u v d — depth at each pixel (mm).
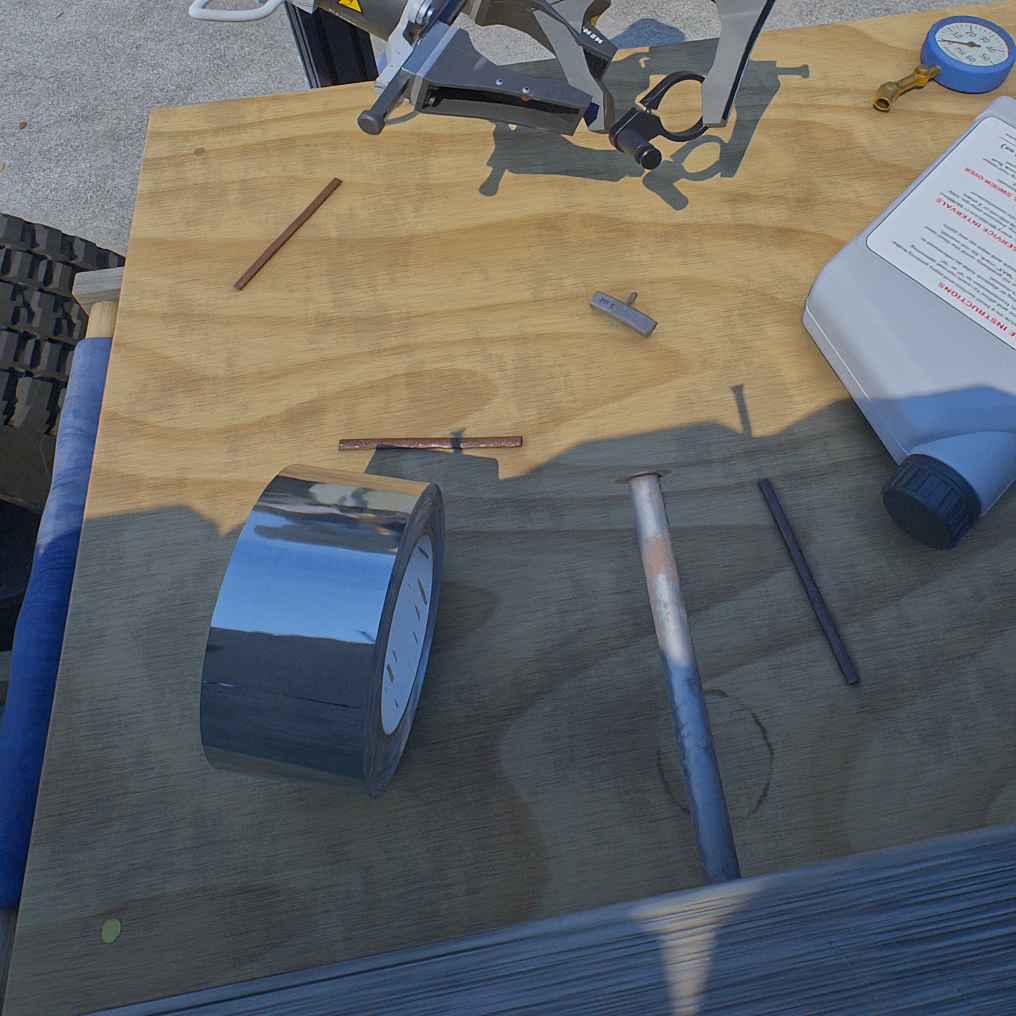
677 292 587
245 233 625
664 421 533
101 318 660
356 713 350
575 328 573
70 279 906
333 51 923
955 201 555
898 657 453
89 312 676
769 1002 77
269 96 707
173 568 487
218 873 405
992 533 489
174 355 567
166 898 400
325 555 373
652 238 614
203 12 464
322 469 425
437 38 488
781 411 535
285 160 666
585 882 400
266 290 596
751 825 411
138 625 470
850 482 508
